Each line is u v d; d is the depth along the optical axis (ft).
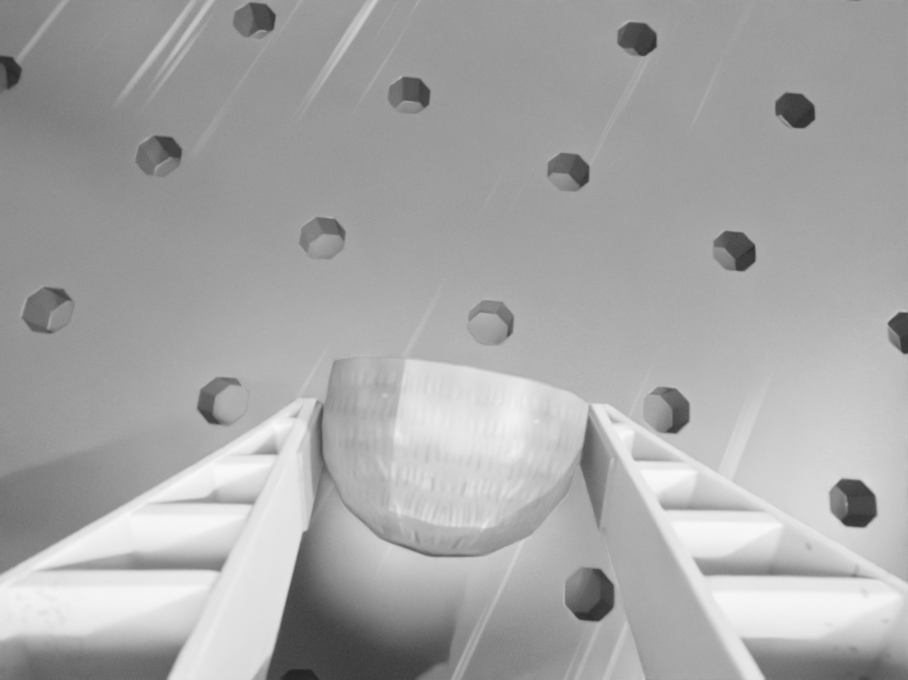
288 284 0.562
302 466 0.386
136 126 0.592
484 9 0.642
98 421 0.526
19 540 0.501
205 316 0.552
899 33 0.659
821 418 0.557
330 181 0.588
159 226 0.569
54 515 0.507
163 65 0.608
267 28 0.664
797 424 0.555
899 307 0.586
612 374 0.557
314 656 0.492
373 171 0.593
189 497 0.350
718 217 0.599
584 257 0.583
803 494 0.540
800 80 0.640
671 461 0.391
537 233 0.586
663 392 0.580
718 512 0.331
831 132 0.627
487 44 0.632
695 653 0.270
